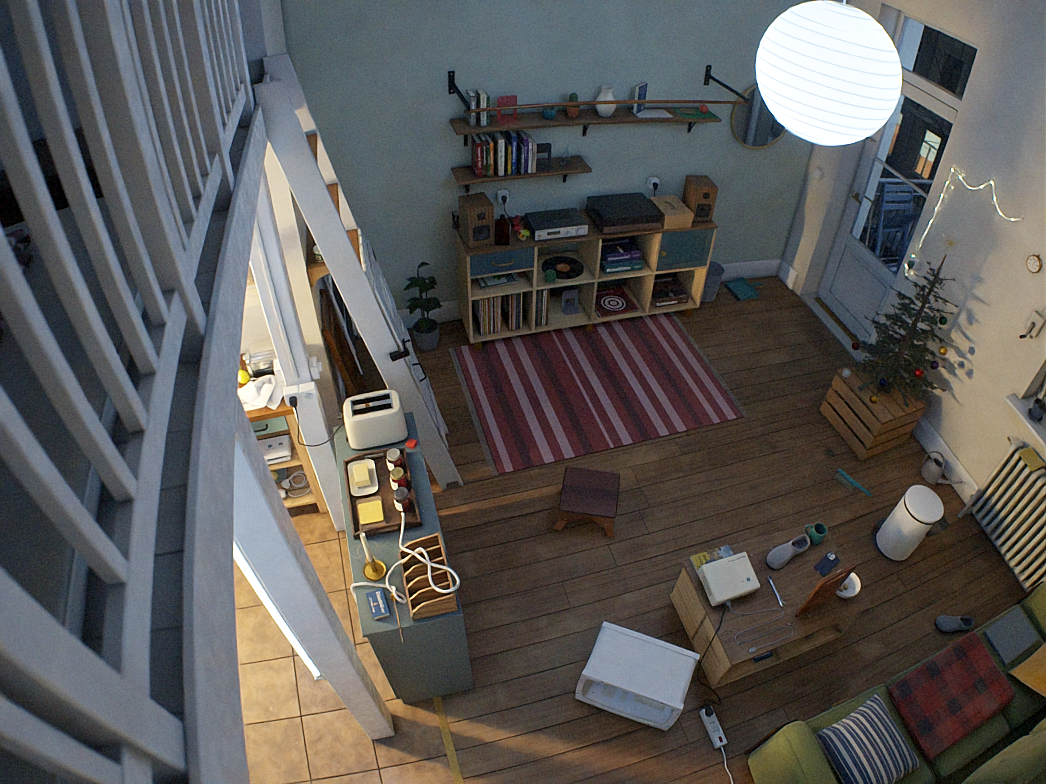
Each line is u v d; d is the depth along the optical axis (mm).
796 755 2121
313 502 3462
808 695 2852
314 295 3234
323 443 2816
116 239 1087
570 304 4760
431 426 3295
